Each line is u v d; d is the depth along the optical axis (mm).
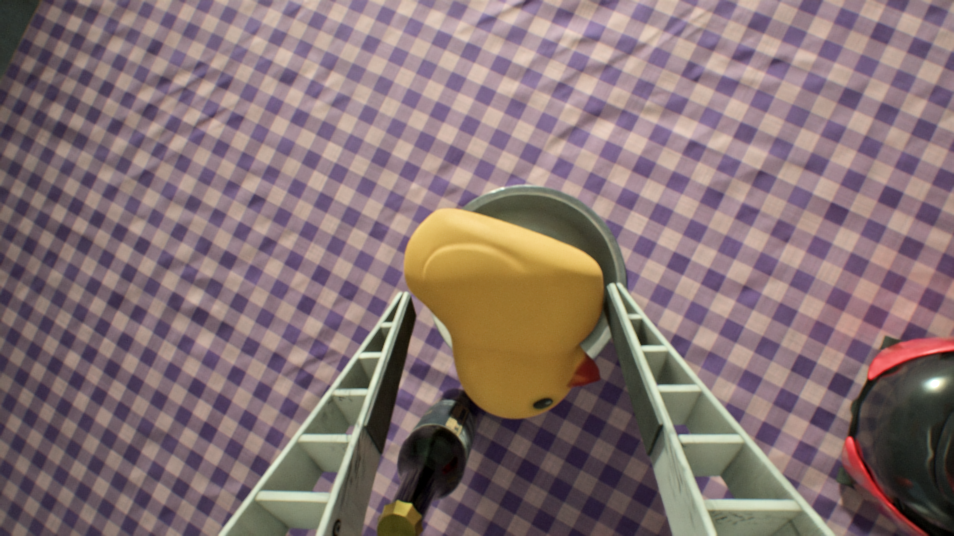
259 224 431
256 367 423
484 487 388
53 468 448
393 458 401
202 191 441
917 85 359
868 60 365
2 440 458
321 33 433
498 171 402
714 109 380
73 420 447
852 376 354
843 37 368
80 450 444
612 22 395
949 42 357
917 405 277
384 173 416
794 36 374
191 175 444
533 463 384
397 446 401
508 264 117
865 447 303
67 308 455
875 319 354
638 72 390
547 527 379
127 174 454
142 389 438
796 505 72
